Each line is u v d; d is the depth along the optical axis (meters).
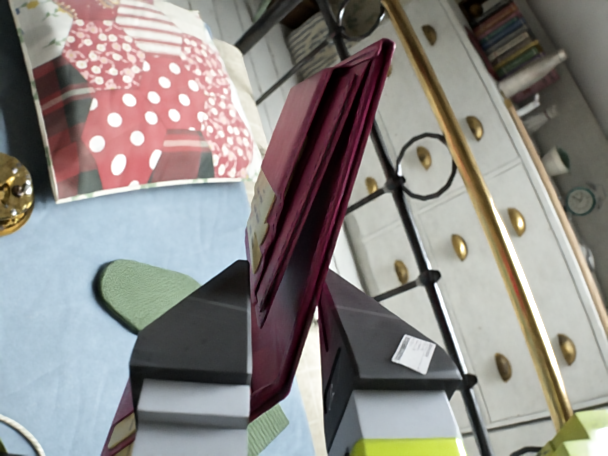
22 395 0.359
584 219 1.552
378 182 1.792
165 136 0.507
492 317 1.453
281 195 0.152
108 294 0.448
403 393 0.100
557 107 1.631
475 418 0.519
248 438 0.490
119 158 0.461
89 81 0.457
